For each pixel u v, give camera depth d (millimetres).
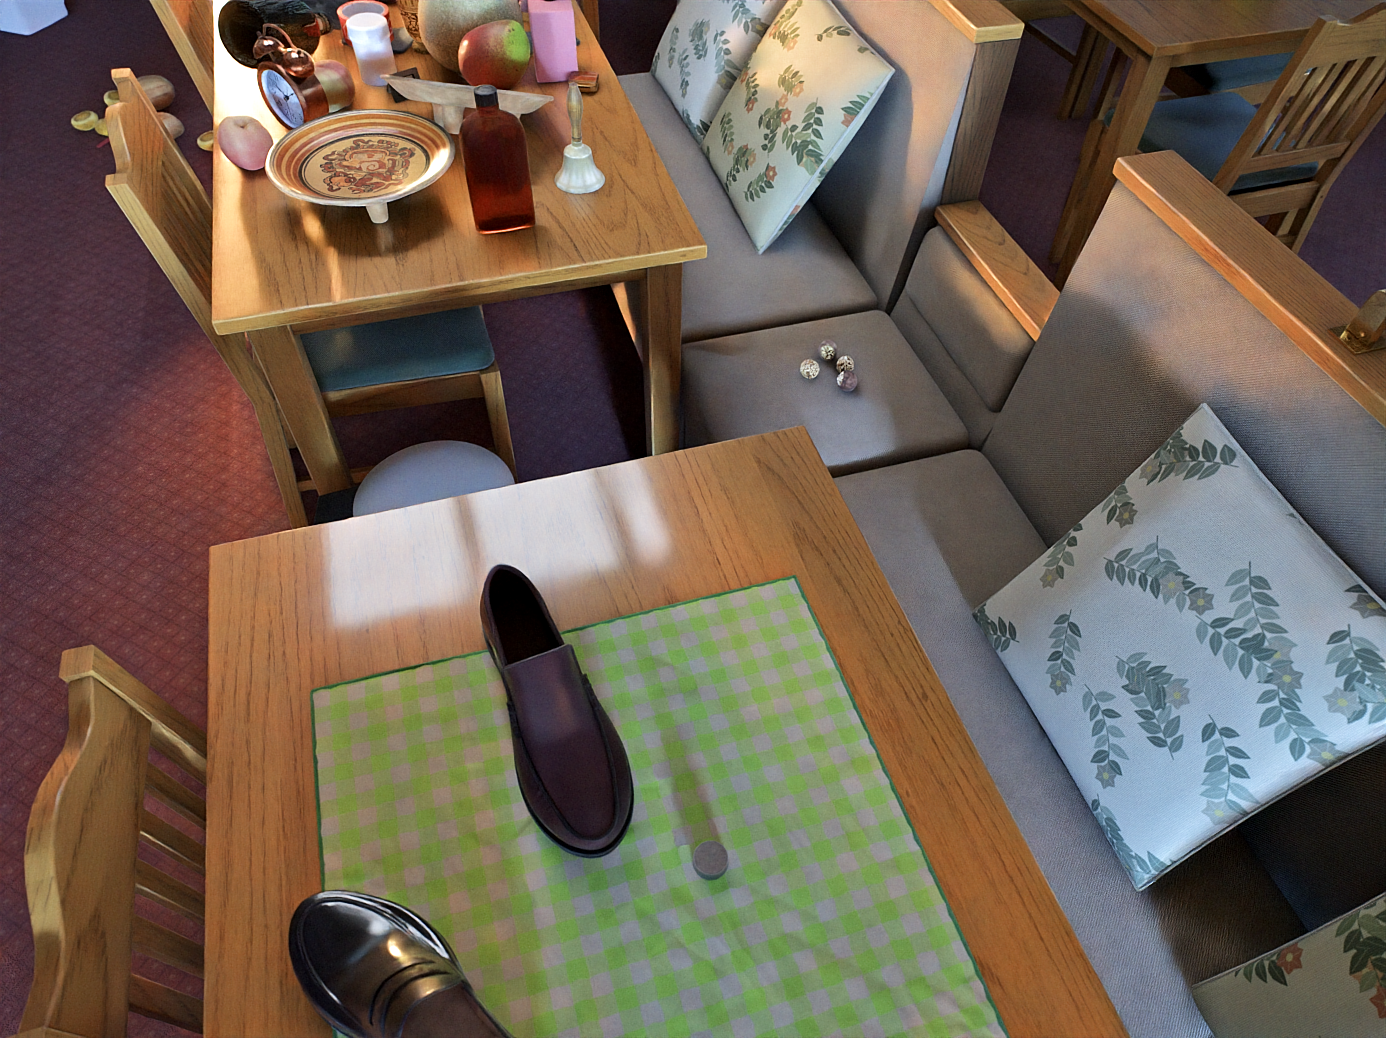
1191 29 2040
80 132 2982
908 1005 785
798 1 1930
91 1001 717
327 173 1451
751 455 1180
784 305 1865
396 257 1408
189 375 2307
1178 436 1176
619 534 1092
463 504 1111
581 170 1523
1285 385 1094
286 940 798
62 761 786
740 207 1978
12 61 3243
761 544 1091
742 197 1965
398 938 757
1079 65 3150
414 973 707
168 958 840
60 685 1763
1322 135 2142
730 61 2104
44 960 701
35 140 2940
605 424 2257
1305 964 978
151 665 1798
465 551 1067
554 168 1582
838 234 2054
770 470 1165
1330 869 1124
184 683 1777
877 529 1501
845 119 1787
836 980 796
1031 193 2990
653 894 835
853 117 1784
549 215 1494
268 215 1463
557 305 2535
